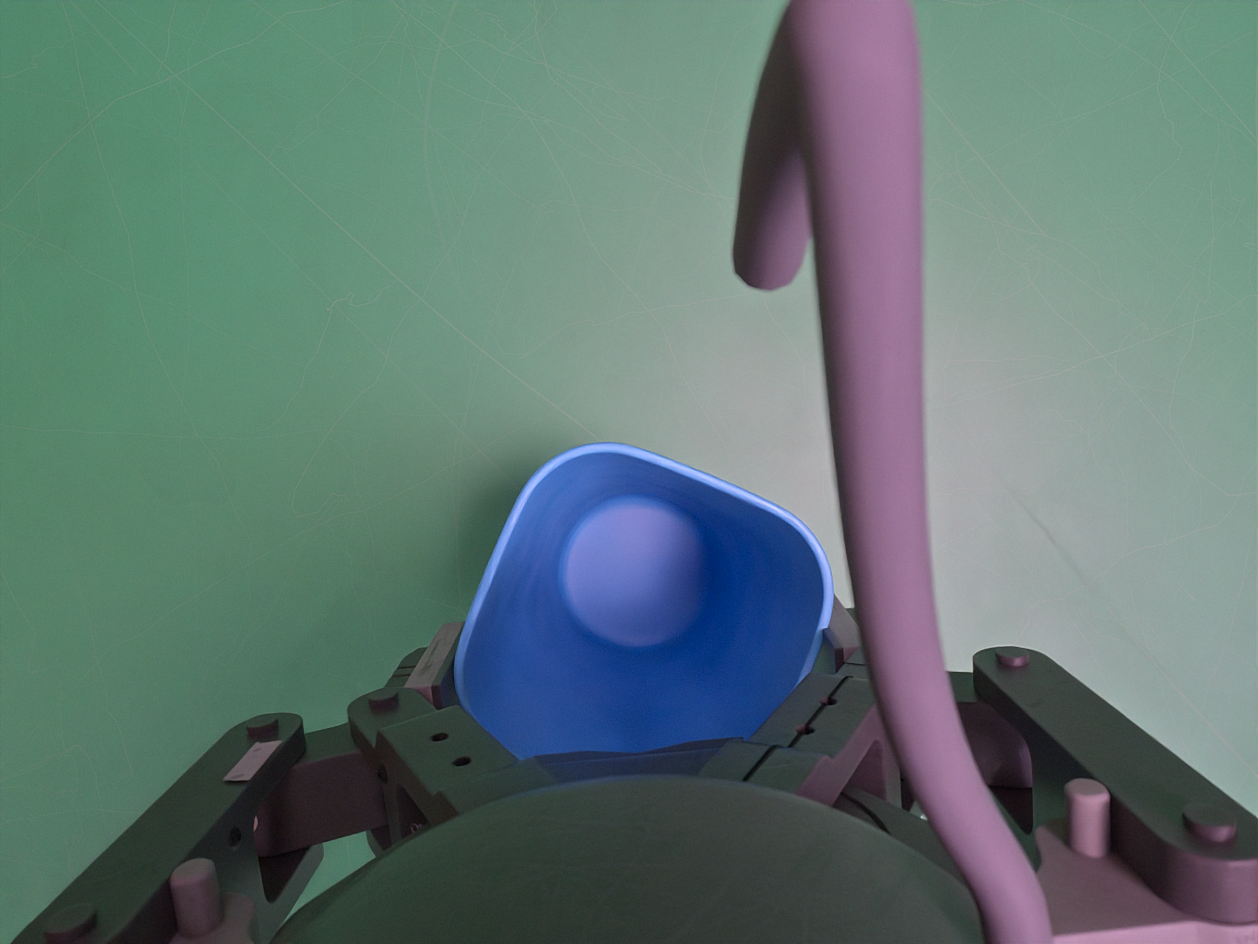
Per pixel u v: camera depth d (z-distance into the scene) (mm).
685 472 169
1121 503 271
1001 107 271
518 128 268
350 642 266
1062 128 272
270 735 143
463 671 168
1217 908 93
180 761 265
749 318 269
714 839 62
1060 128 272
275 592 266
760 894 57
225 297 266
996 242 271
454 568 267
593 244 269
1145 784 107
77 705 265
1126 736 118
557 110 269
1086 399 271
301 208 267
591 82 269
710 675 224
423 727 129
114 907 102
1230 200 273
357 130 267
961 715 143
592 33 269
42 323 265
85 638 265
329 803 145
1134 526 271
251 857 127
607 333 269
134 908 101
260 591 266
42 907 264
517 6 269
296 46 267
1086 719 124
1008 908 57
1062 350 271
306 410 267
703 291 269
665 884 57
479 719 168
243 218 267
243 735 144
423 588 267
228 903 113
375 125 268
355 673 266
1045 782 123
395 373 267
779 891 57
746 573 227
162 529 265
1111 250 272
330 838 146
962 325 271
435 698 160
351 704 152
